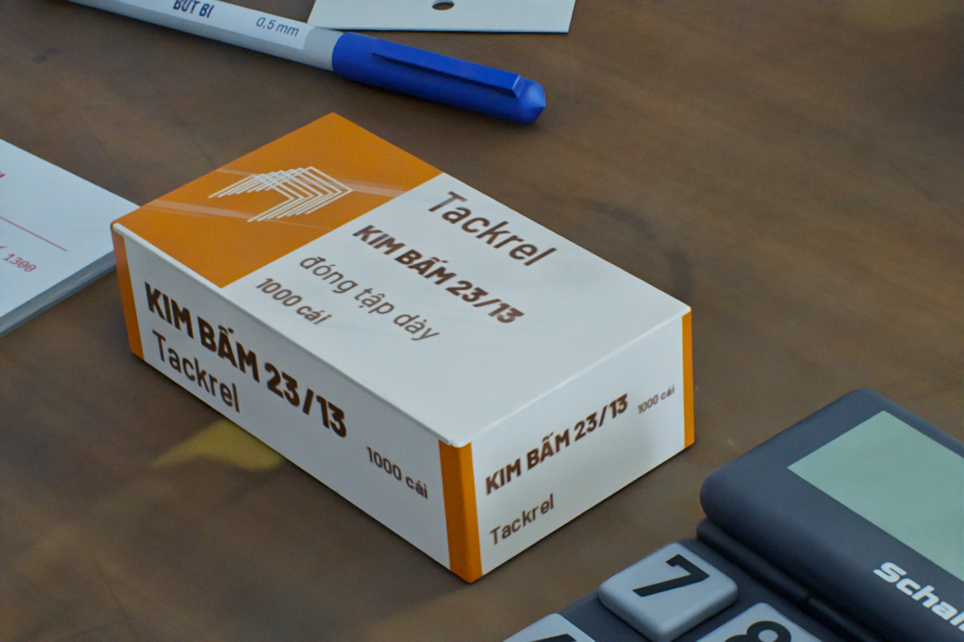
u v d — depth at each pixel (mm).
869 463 435
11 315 526
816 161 559
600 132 574
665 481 476
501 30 611
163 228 497
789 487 432
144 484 485
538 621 418
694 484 475
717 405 493
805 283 523
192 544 470
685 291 524
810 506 427
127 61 612
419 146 574
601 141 571
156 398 506
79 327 526
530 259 482
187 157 576
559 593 454
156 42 618
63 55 616
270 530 472
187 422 499
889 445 438
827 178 554
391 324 468
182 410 502
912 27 602
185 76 604
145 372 513
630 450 471
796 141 566
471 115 583
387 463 459
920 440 439
